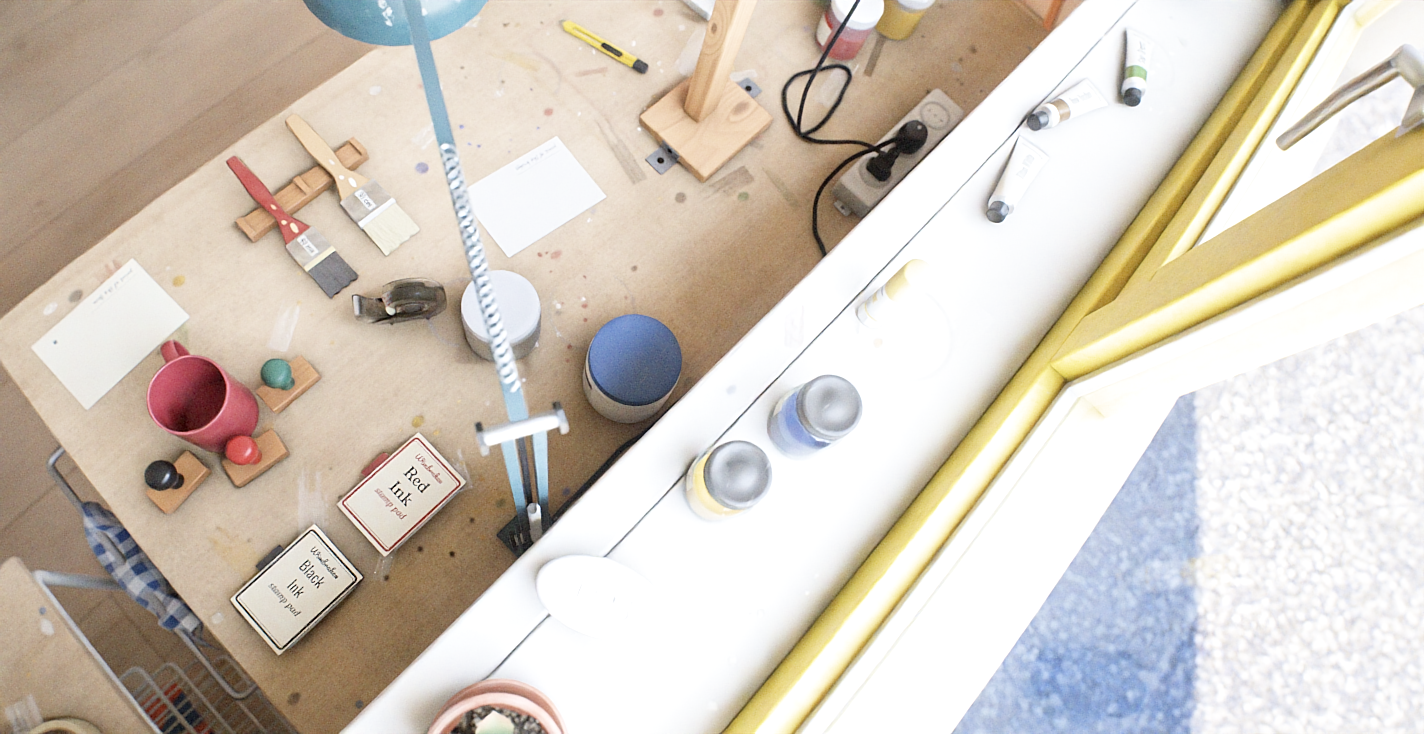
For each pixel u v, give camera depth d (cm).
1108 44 86.5
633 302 97.4
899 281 61.8
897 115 113.7
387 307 86.7
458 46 104.5
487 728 46.3
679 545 60.9
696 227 102.2
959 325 71.4
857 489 64.8
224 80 178.4
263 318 88.8
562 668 56.6
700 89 99.2
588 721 55.8
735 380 65.9
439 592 83.2
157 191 167.4
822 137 110.2
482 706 48.8
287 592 78.9
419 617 82.0
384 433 87.3
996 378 70.4
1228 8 93.1
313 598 79.2
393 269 93.3
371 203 93.6
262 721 139.8
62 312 84.7
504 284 87.1
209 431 76.1
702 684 58.0
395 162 97.7
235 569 80.1
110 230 162.8
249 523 81.8
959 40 120.6
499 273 87.3
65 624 77.2
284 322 89.1
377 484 83.9
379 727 53.2
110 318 85.4
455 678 55.1
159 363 85.1
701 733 56.9
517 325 85.9
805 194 106.7
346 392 87.9
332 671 78.8
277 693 77.2
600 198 101.0
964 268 73.4
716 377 65.7
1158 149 82.8
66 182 164.1
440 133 45.5
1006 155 78.5
